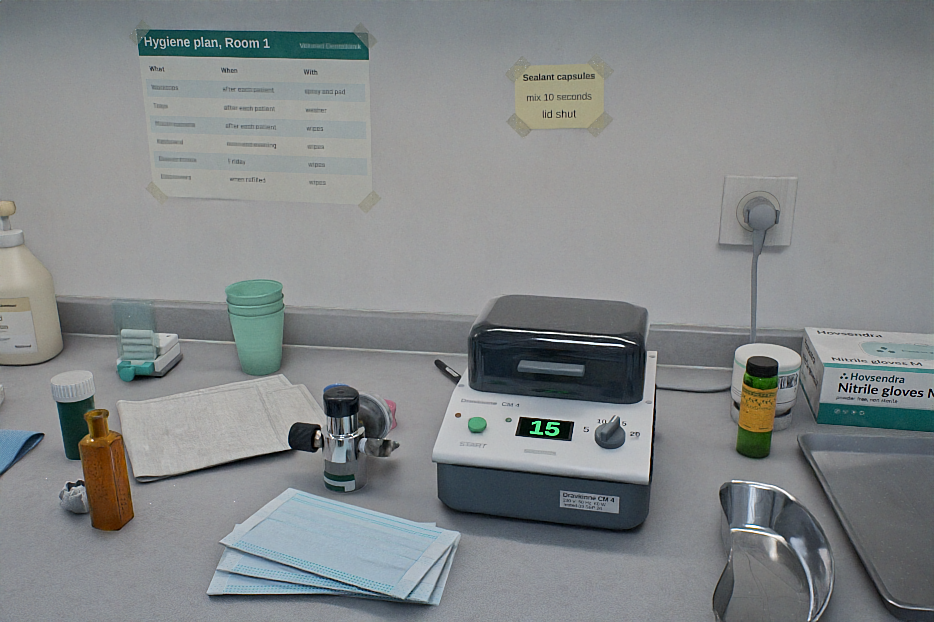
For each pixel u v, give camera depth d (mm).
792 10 991
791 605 679
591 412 808
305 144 1125
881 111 1011
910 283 1069
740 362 951
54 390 879
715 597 640
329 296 1190
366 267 1169
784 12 993
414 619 667
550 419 803
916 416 950
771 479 860
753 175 1052
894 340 1023
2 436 918
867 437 904
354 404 821
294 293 1197
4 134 1185
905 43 985
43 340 1141
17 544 763
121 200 1191
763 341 1099
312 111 1110
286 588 695
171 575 720
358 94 1094
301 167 1136
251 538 741
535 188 1100
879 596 691
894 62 993
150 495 838
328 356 1167
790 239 1064
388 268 1164
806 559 728
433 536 742
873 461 889
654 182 1076
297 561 711
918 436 944
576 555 744
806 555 729
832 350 996
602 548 753
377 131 1107
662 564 731
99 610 679
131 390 1067
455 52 1062
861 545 724
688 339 1113
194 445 922
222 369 1127
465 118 1085
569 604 683
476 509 788
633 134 1061
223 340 1214
